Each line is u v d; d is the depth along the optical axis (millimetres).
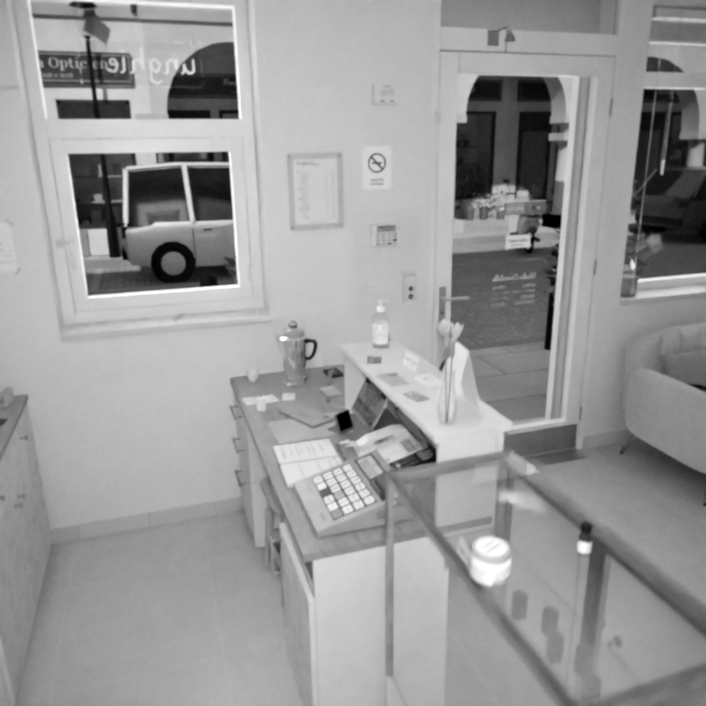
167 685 2261
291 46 2797
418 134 3088
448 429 1783
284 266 3066
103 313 3031
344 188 3050
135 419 3051
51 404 2910
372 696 1956
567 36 3184
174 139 2909
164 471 3171
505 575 1225
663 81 3621
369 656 1907
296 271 3092
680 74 3643
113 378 2964
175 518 3249
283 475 2130
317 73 2863
